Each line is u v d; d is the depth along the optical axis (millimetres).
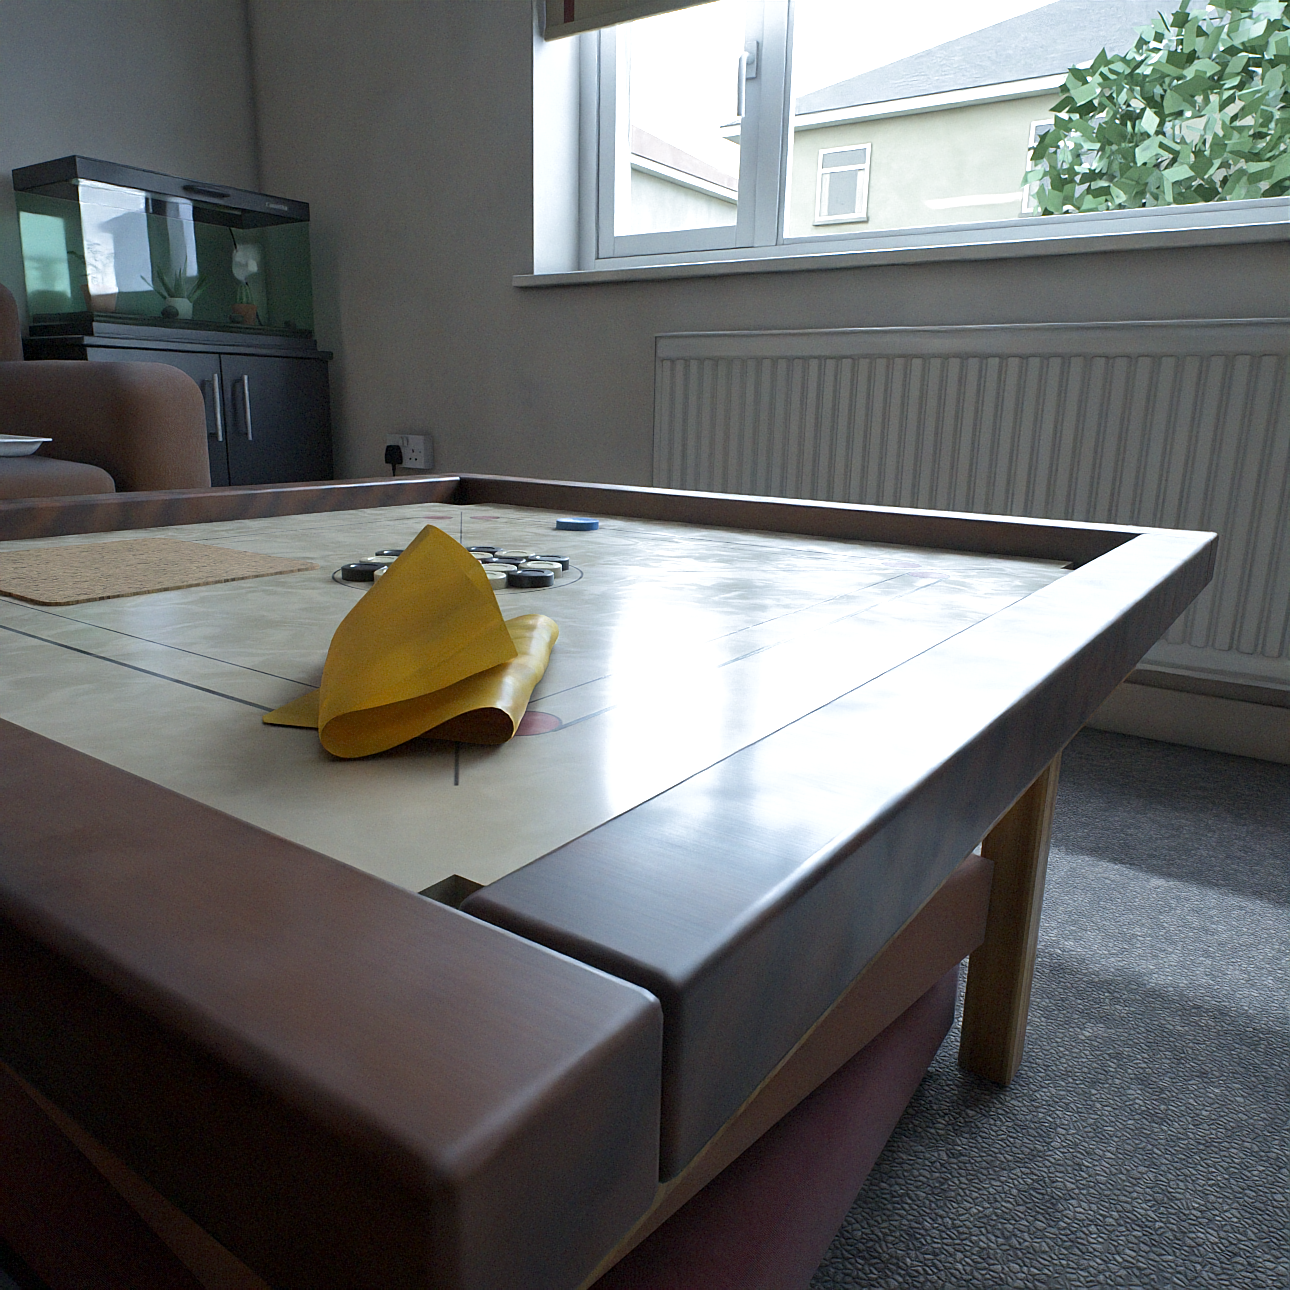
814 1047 591
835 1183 634
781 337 1902
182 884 186
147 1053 154
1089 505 1643
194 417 1899
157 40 2594
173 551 741
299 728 360
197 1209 154
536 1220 134
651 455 2276
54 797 224
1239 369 1486
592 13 2193
